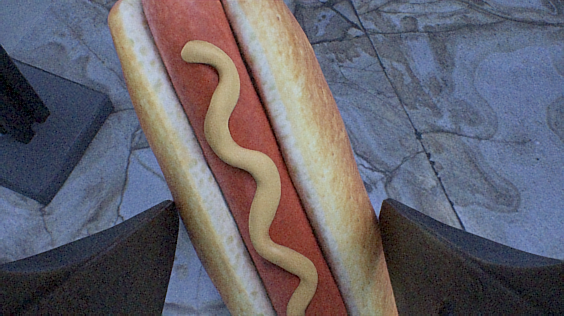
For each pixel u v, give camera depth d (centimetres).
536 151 25.7
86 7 28.9
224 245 14.1
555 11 30.0
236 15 12.4
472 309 8.9
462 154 25.5
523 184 24.8
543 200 24.5
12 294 6.7
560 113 26.8
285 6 13.7
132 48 12.5
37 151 23.4
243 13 12.4
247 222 13.9
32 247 22.6
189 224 14.6
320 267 14.5
